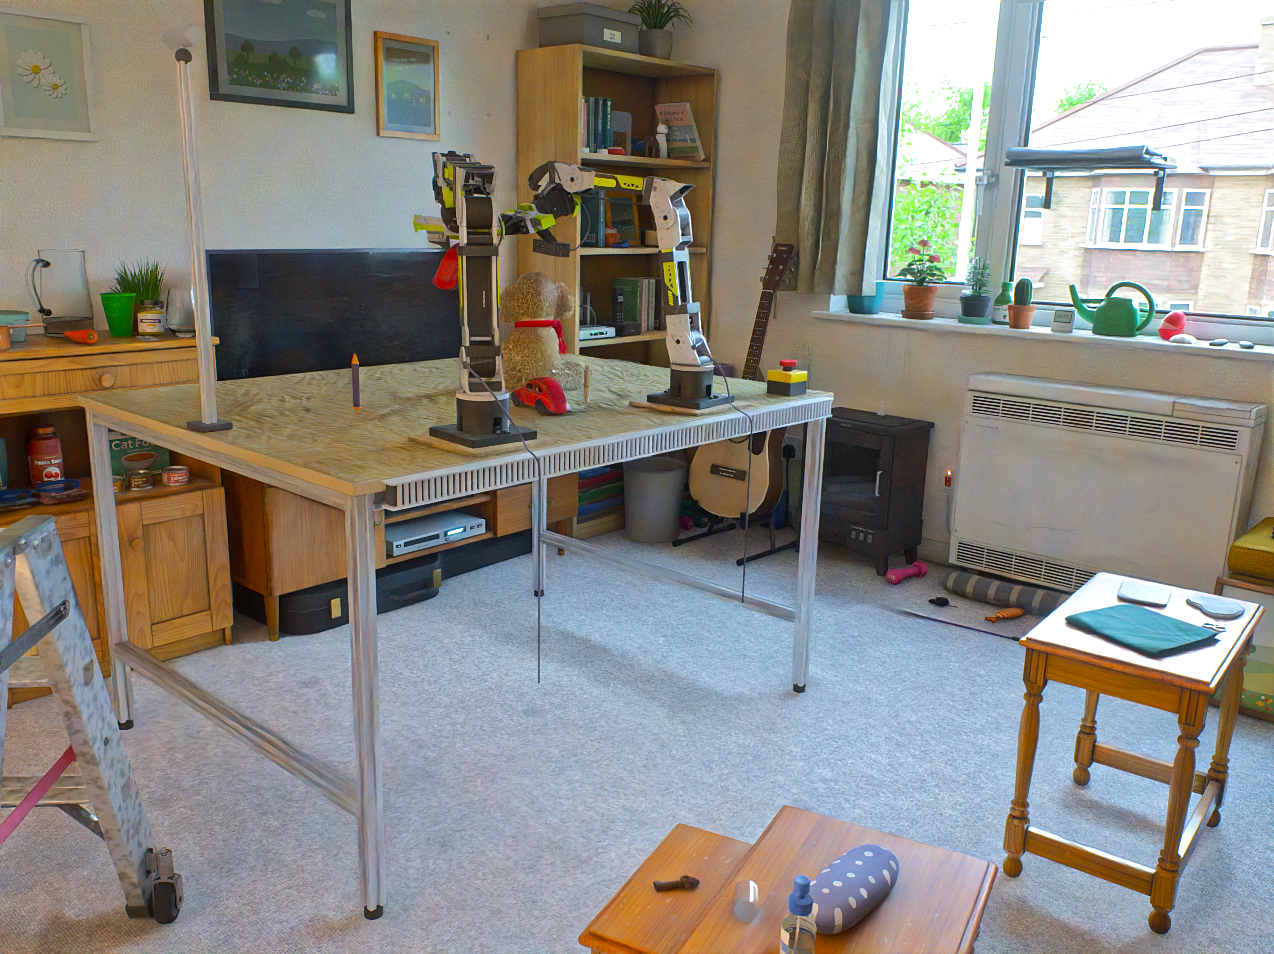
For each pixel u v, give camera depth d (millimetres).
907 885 1256
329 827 2146
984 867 1295
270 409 2241
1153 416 3182
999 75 3636
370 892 1853
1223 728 2176
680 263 2382
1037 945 1851
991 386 3505
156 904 1816
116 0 2802
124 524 2715
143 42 2869
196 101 3000
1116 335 3376
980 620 3343
